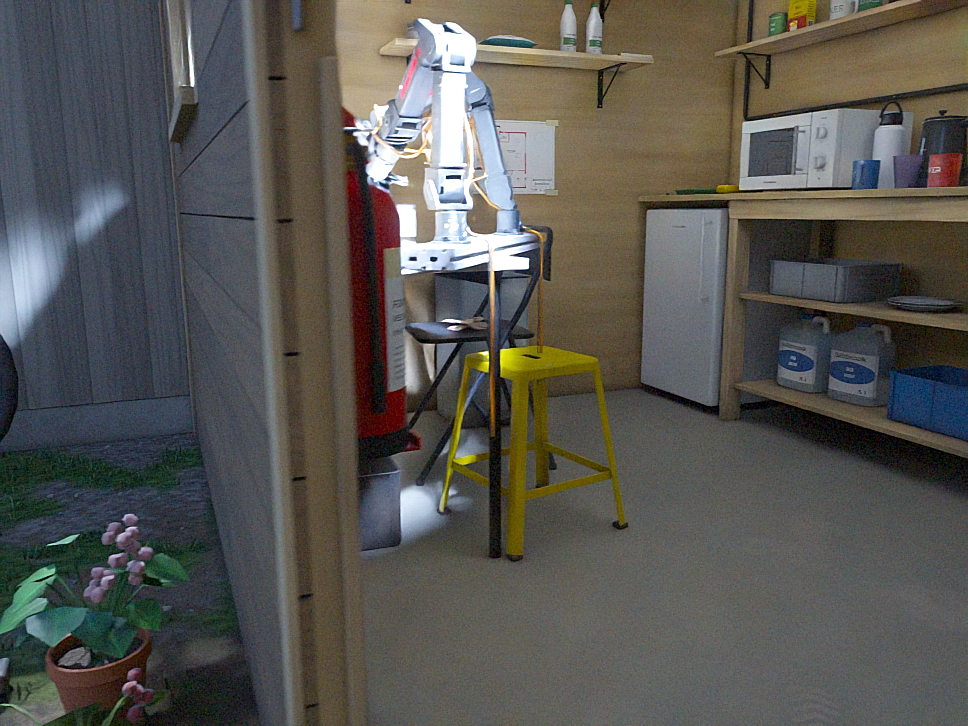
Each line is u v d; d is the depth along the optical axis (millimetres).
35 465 2665
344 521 749
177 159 2611
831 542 1999
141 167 2815
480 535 2057
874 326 2727
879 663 1469
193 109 1564
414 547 1987
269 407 749
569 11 3117
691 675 1436
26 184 2691
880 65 2910
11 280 2726
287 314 705
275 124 672
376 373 1057
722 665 1466
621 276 3582
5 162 2652
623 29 3365
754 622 1617
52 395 2838
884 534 2045
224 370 1418
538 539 2029
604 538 2033
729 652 1509
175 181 2790
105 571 1203
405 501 2300
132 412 2958
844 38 3047
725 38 3571
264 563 1036
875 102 2928
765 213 2829
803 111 3239
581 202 3435
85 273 2805
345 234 701
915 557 1910
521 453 1905
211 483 2261
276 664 1000
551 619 1635
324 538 757
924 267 2812
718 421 3131
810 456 2685
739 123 3620
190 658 1511
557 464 2621
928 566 1862
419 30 1521
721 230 3061
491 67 3167
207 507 2278
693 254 3209
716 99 3611
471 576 1828
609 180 3469
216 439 1839
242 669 1473
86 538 2068
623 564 1884
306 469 738
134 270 2870
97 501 2331
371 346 1055
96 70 2707
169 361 2972
